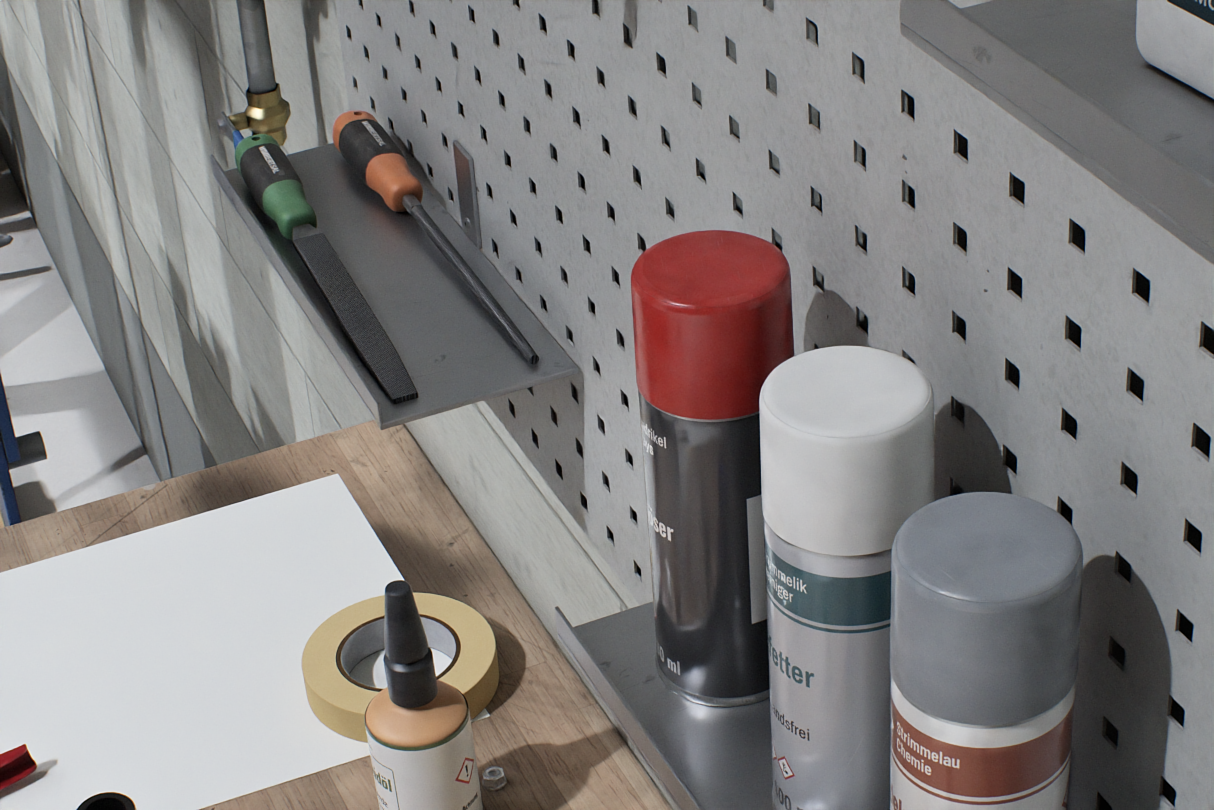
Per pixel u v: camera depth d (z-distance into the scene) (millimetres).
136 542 1753
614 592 1474
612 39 1156
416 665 1395
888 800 940
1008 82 569
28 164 3929
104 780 1531
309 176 1554
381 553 1725
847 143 945
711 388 943
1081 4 616
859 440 844
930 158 883
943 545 786
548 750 1536
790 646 907
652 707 1034
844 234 972
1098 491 833
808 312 1028
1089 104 537
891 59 890
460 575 1698
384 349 1355
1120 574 837
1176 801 838
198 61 2269
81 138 3215
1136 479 846
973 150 850
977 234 865
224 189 1544
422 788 1420
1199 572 783
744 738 1013
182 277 2705
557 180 1293
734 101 1039
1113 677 859
